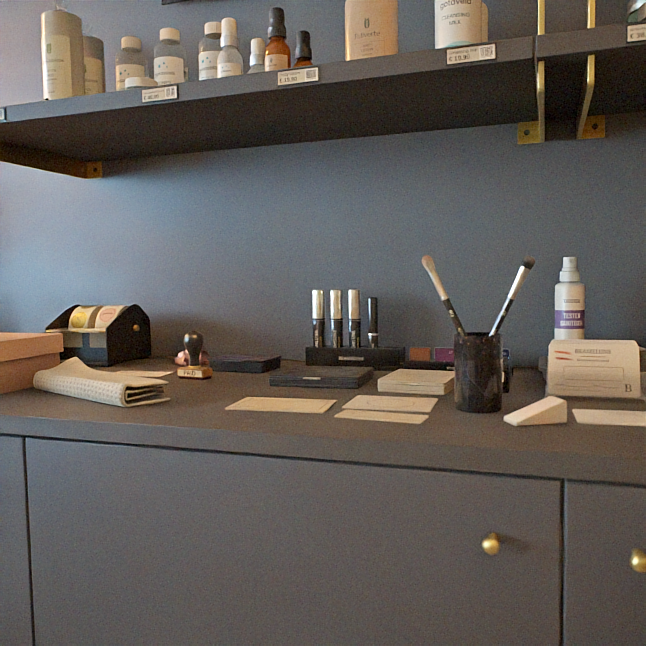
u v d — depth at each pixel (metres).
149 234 1.119
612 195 0.876
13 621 0.675
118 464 0.617
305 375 0.793
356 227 0.997
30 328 1.219
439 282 0.648
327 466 0.547
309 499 0.554
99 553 0.632
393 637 0.538
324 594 0.556
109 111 0.809
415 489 0.523
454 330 0.958
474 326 0.948
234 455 0.576
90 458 0.628
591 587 0.484
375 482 0.534
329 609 0.555
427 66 0.671
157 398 0.716
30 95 1.182
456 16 0.761
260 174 1.043
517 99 0.787
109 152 1.065
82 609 0.644
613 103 0.813
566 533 0.487
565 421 0.576
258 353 1.066
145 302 1.131
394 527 0.531
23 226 1.208
